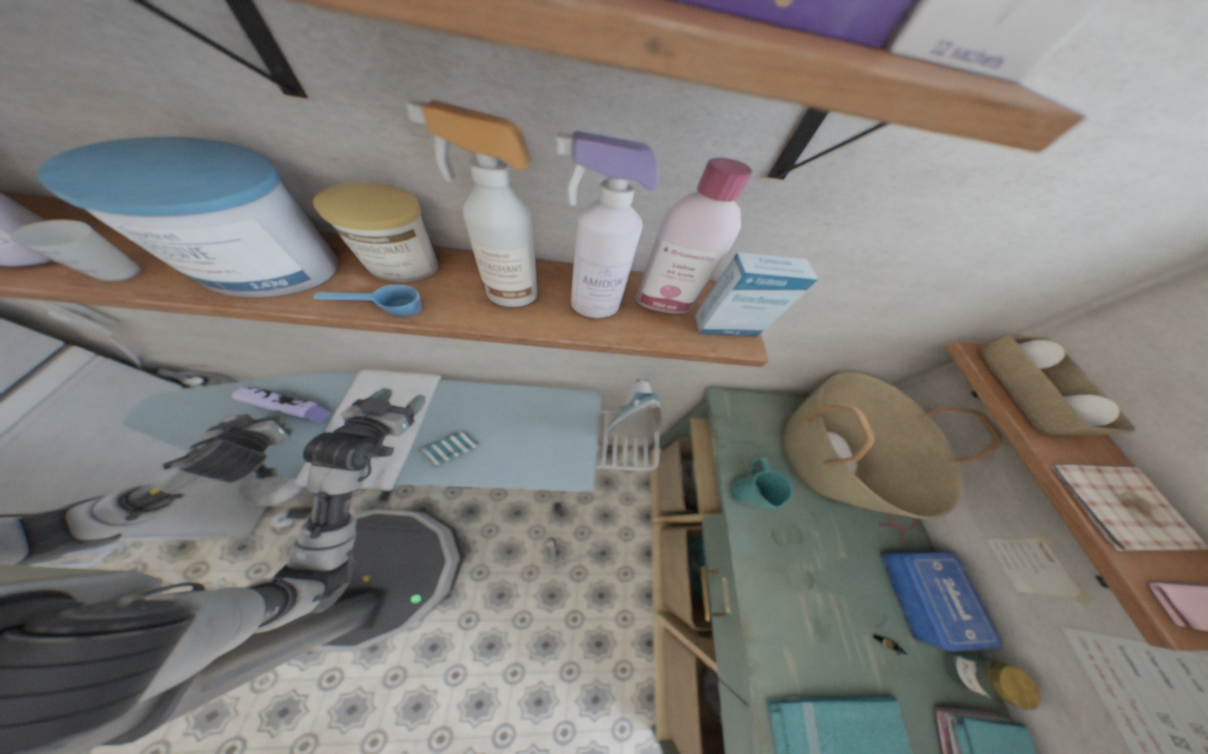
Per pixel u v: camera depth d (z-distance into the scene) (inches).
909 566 28.93
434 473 30.57
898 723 24.24
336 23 11.75
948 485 28.33
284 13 11.55
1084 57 12.11
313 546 21.17
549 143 15.27
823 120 14.05
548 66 12.71
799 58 7.08
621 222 13.63
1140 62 12.21
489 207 13.28
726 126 14.46
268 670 26.85
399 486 59.85
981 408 30.83
